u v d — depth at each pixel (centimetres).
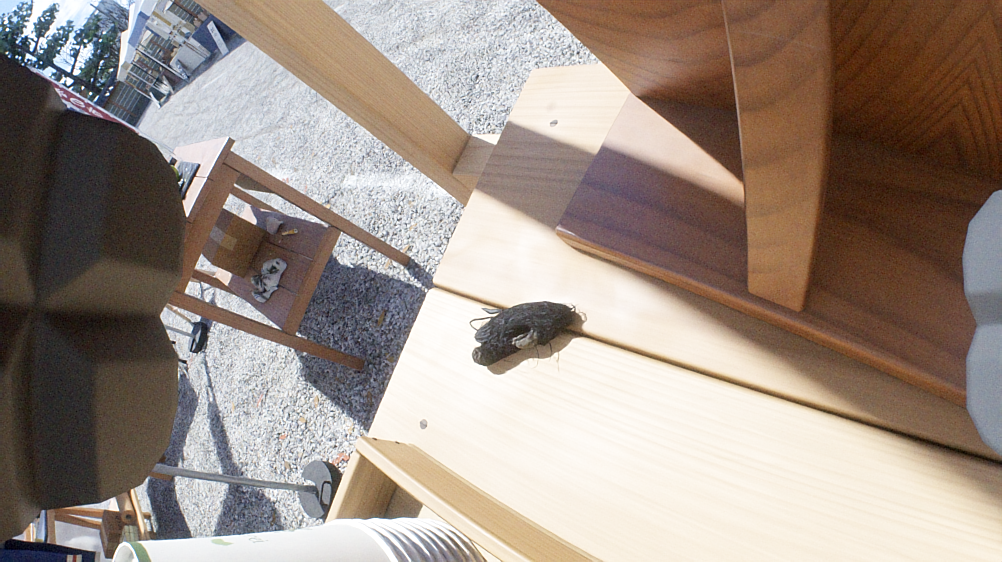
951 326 11.6
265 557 12.3
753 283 15.5
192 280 290.2
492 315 24.6
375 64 32.4
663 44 15.8
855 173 15.2
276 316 137.6
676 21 13.8
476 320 23.9
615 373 19.8
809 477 14.0
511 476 20.6
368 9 314.9
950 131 11.1
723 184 18.3
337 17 28.9
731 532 14.7
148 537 165.1
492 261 26.0
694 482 16.2
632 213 20.3
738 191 17.8
